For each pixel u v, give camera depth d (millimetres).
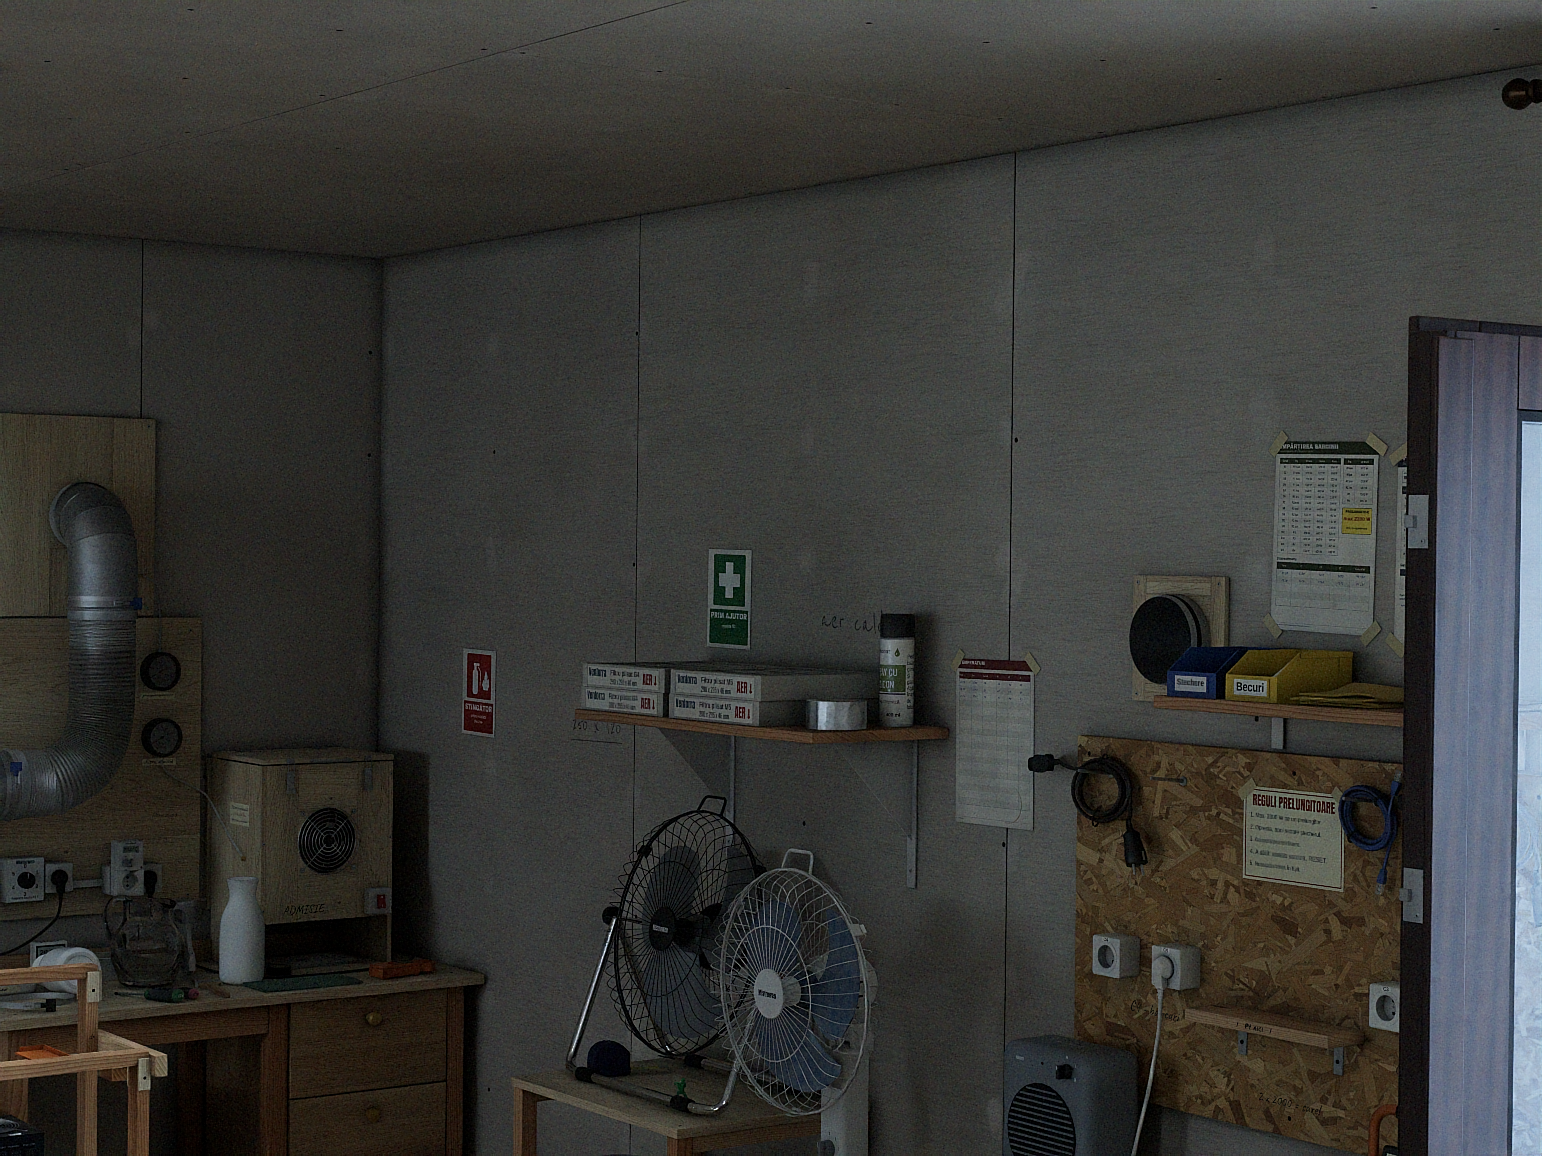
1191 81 4044
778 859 5338
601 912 5857
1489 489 3034
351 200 5553
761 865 5384
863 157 4865
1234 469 4348
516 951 6144
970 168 4878
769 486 5368
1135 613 4456
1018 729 4763
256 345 6477
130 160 5008
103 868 6233
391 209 5694
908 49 3814
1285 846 4222
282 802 6220
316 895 6274
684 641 5606
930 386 4966
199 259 6387
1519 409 3093
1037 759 4644
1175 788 4419
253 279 6470
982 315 4849
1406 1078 3035
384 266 6667
